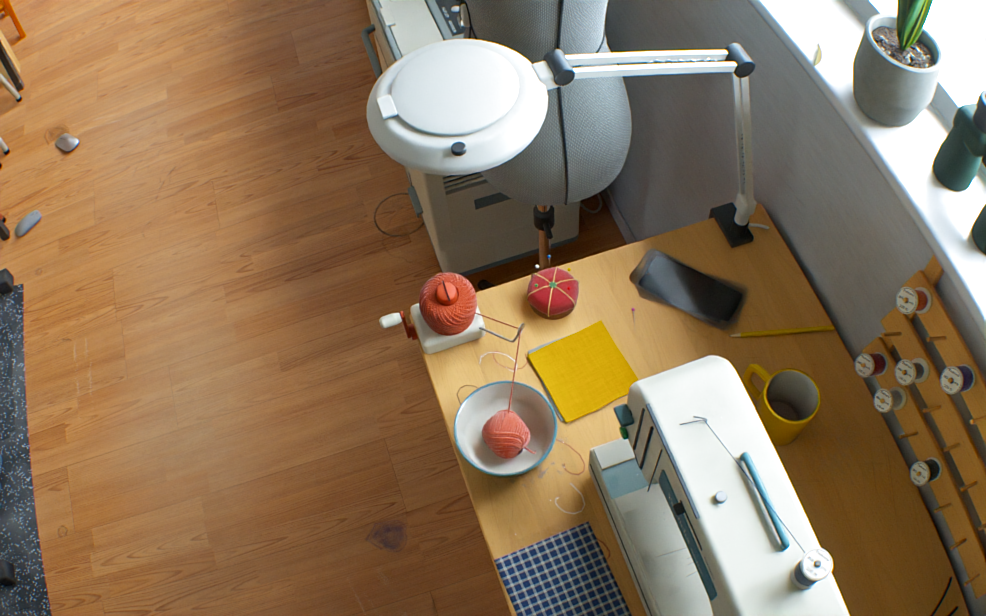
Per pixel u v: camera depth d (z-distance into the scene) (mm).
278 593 1800
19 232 2368
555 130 1148
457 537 1841
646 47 1607
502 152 816
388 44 1592
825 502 1074
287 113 2516
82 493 1945
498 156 816
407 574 1806
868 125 866
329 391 2040
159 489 1940
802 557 718
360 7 2745
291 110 2521
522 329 1154
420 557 1824
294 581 1812
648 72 893
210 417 2028
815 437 1122
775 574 752
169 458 1980
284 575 1821
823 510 1069
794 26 951
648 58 905
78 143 2546
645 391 863
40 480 1968
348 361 2077
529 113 828
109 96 2655
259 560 1841
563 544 1079
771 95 1189
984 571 895
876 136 857
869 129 863
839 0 976
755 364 1095
